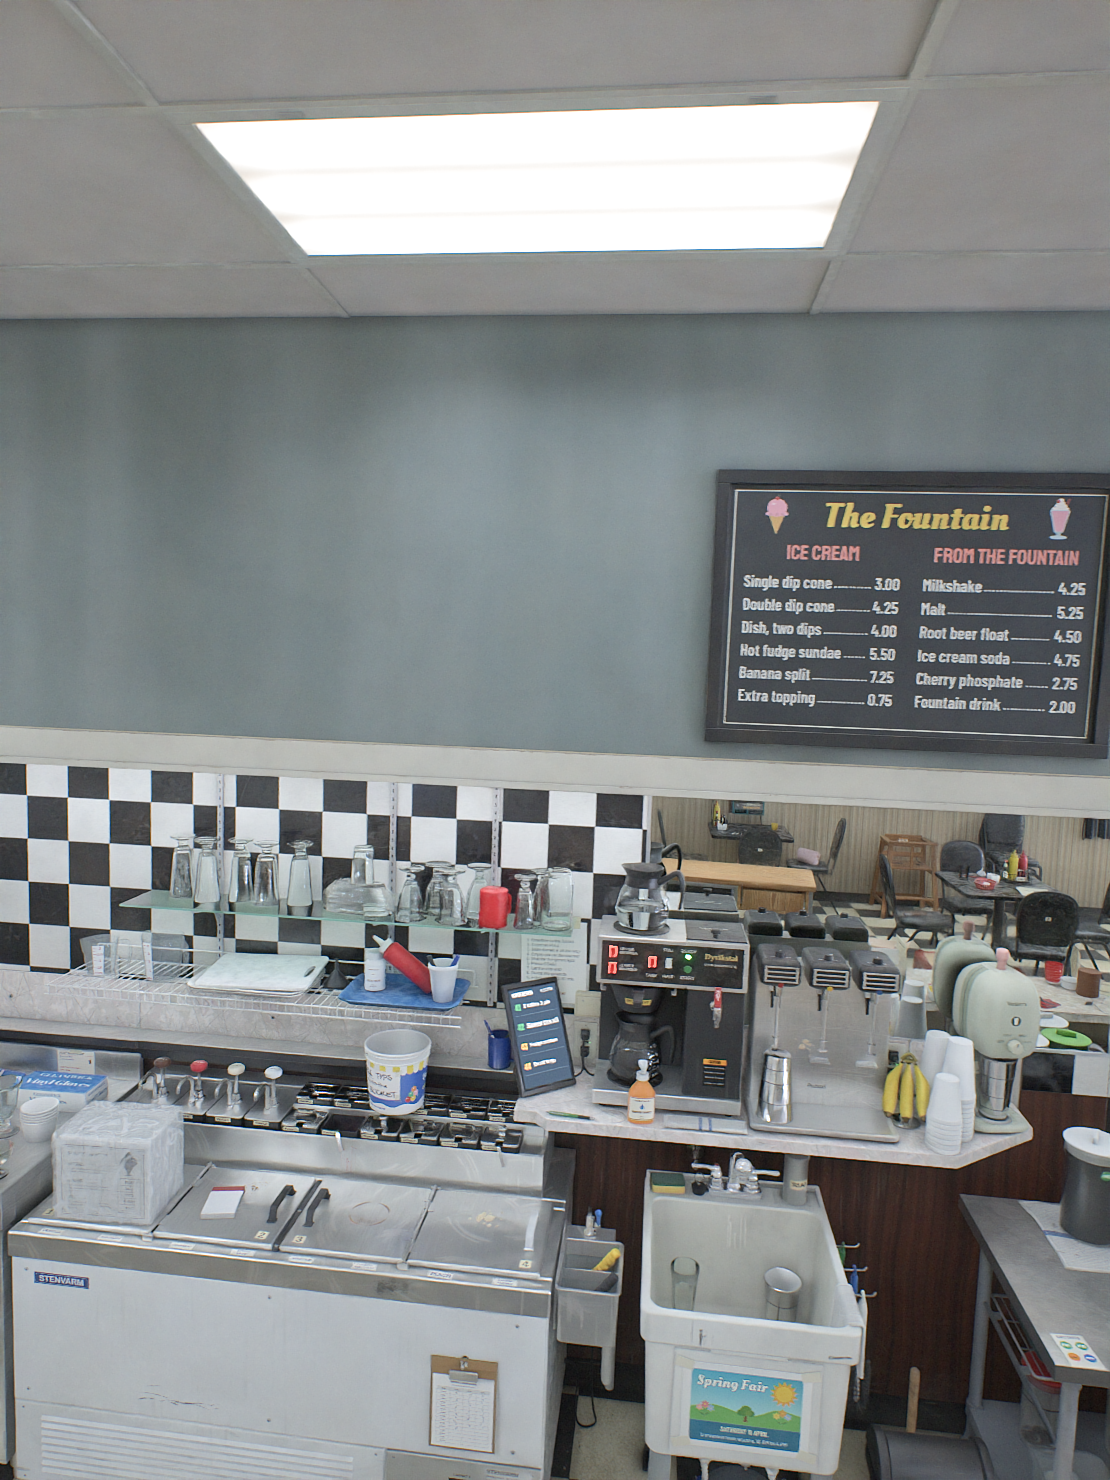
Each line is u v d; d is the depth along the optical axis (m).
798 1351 2.154
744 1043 2.803
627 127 1.567
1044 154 1.602
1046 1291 2.264
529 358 2.438
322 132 1.615
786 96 1.455
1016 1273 2.329
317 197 1.846
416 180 1.766
